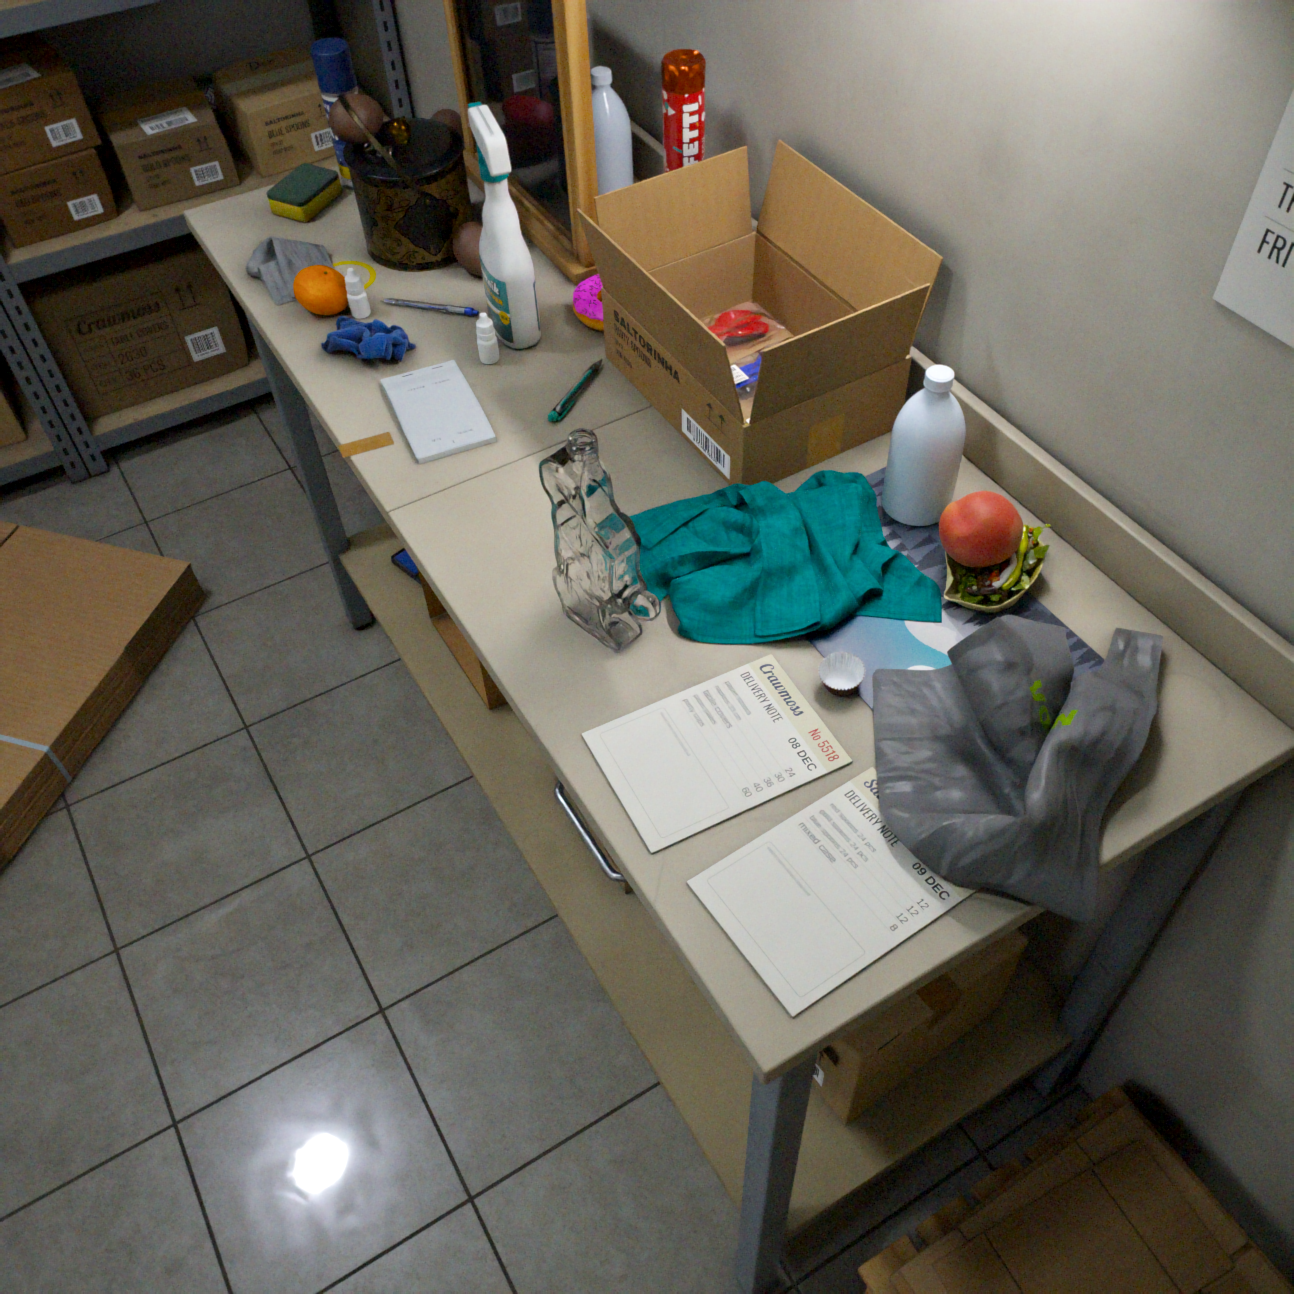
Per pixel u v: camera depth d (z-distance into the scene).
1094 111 1.073
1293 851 1.239
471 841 2.137
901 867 1.058
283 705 2.344
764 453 1.339
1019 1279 1.478
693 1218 1.731
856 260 1.394
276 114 2.517
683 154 1.465
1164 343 1.110
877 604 1.257
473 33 1.696
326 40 1.695
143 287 2.619
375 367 1.541
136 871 2.118
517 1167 1.782
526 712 1.182
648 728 1.162
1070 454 1.277
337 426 1.468
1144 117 1.032
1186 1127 1.631
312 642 2.445
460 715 2.042
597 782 1.127
